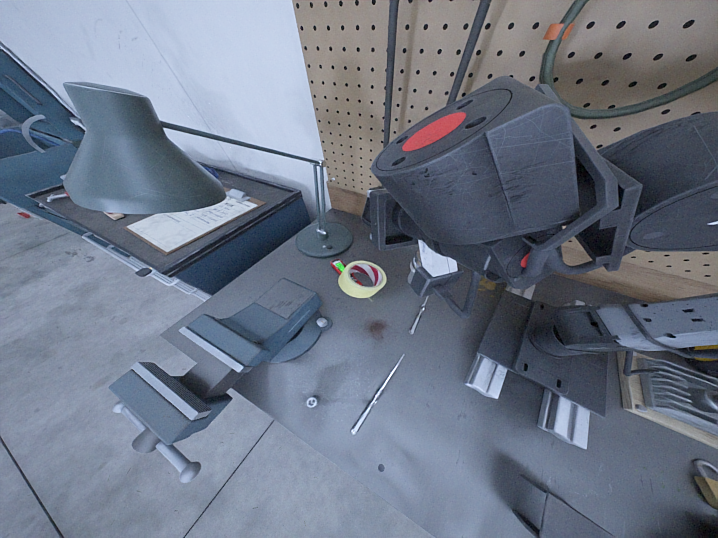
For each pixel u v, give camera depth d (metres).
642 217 0.087
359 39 0.312
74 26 0.618
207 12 0.422
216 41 0.463
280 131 0.595
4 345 1.220
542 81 0.232
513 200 0.080
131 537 0.755
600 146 0.290
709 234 0.091
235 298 0.497
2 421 0.982
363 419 0.332
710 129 0.081
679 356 0.405
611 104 0.256
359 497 0.816
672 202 0.079
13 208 2.167
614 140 0.280
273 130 0.604
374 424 0.337
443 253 0.160
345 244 0.597
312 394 0.366
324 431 0.332
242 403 1.024
